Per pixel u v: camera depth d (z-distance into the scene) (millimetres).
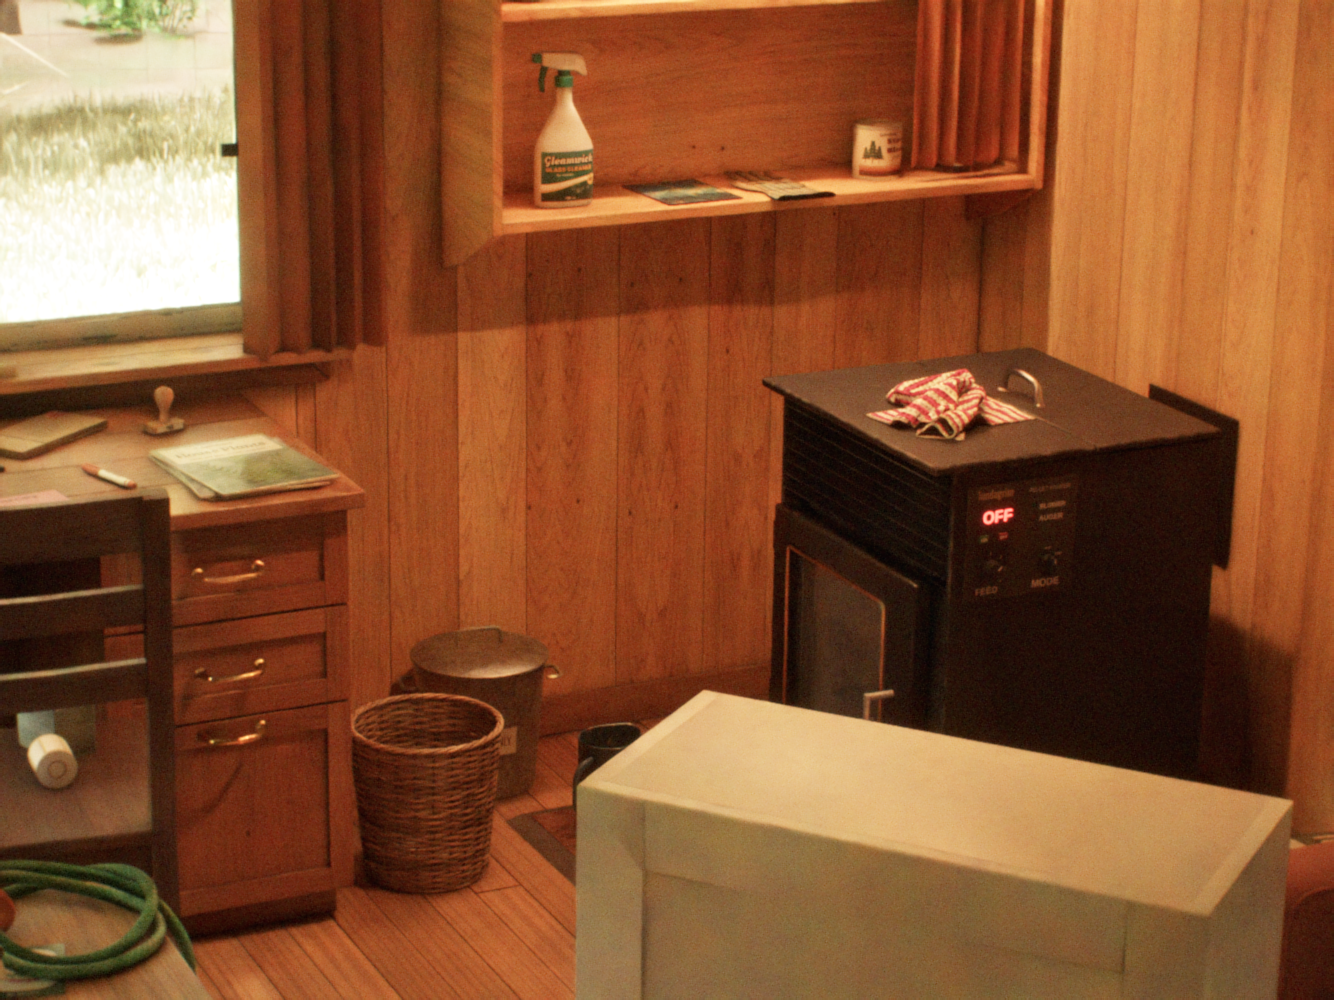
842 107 5601
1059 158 5554
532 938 4867
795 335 5707
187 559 4618
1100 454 4725
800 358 5726
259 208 5063
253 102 5012
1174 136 5220
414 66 5217
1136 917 3248
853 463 4905
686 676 5800
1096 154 5442
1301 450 5001
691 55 5433
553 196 5213
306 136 5086
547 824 5275
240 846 4796
